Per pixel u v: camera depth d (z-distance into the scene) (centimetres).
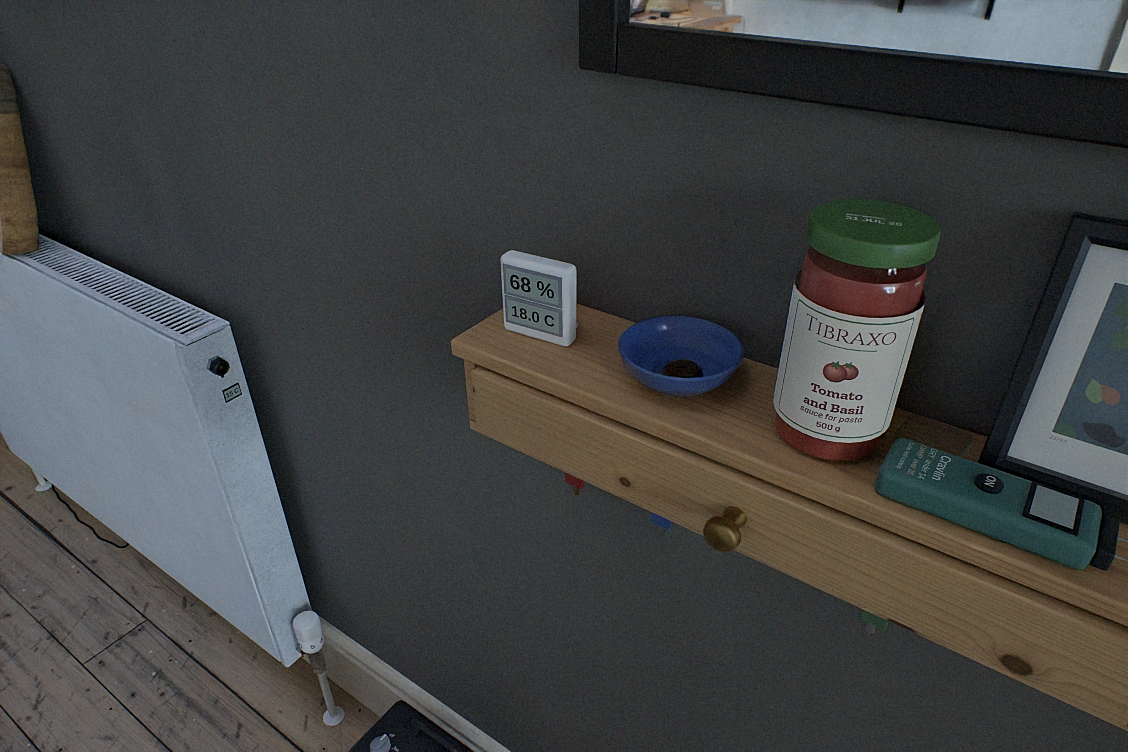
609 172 62.3
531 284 62.1
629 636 90.9
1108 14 38.9
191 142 97.3
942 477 46.8
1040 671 45.8
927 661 66.4
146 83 97.1
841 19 46.1
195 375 105.2
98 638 165.7
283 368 110.8
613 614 90.8
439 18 65.2
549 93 62.2
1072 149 43.4
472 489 96.2
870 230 44.0
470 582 107.6
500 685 116.9
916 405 56.0
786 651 76.2
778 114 52.2
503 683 116.0
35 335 136.4
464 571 107.1
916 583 48.1
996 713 64.6
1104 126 40.2
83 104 109.4
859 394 47.5
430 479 101.0
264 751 144.1
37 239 126.4
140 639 165.4
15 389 162.0
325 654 151.4
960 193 47.8
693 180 58.2
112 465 145.7
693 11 51.1
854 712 74.6
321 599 144.4
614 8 53.2
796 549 52.6
